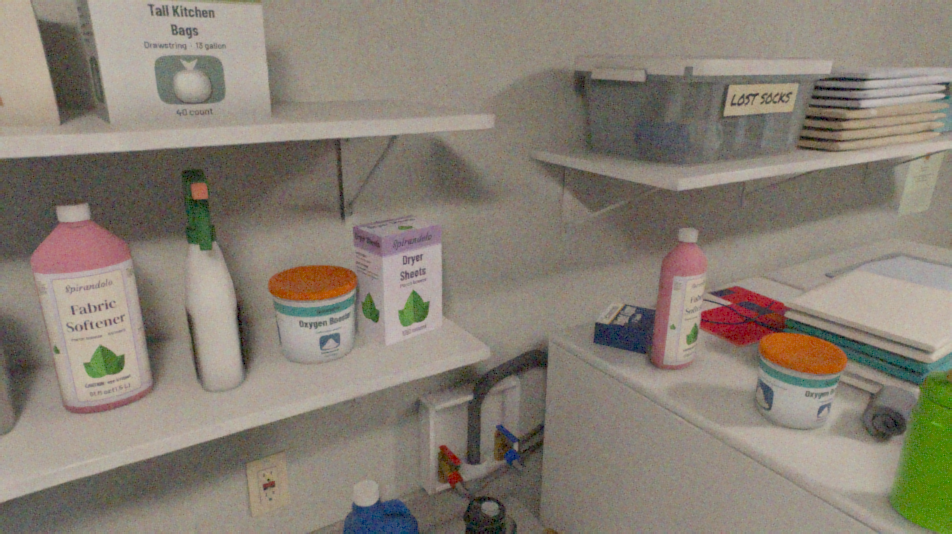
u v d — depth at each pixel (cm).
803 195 181.4
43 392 81.5
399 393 123.4
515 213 126.4
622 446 116.2
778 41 155.7
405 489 131.3
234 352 81.2
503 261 128.3
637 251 149.6
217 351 79.8
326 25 96.3
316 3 94.6
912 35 187.9
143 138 62.4
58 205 70.8
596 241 141.2
